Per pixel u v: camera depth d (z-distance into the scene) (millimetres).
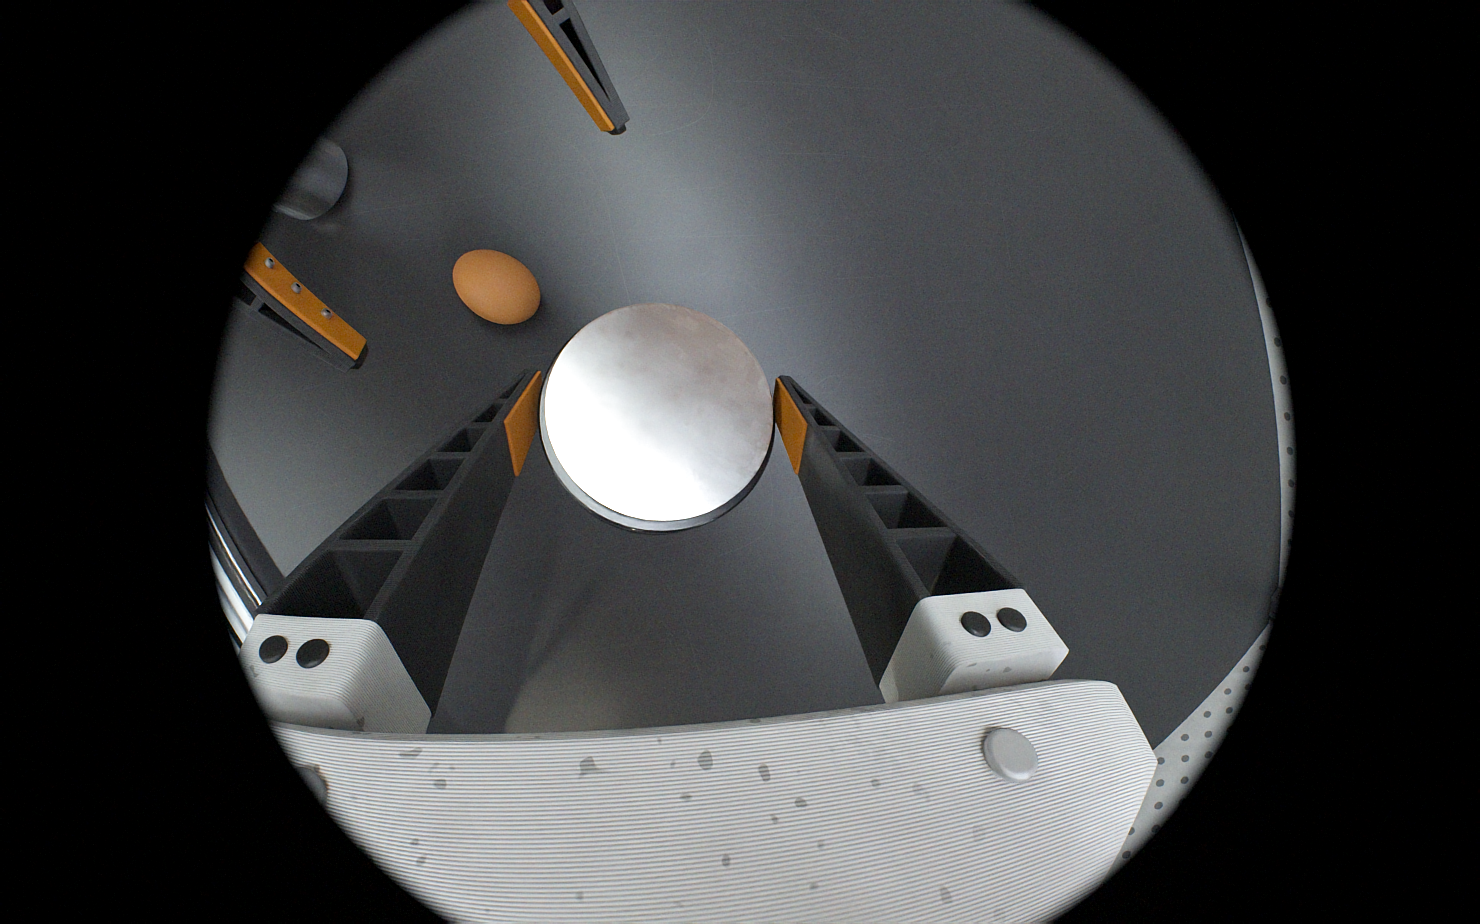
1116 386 415
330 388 292
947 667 63
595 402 133
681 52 293
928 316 365
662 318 143
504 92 277
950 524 88
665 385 139
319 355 96
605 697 375
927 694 67
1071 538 438
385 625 59
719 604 378
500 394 123
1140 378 419
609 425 133
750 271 333
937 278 360
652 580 363
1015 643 64
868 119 326
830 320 351
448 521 80
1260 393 467
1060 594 449
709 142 310
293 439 292
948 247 357
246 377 276
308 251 271
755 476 149
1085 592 456
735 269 330
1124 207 382
